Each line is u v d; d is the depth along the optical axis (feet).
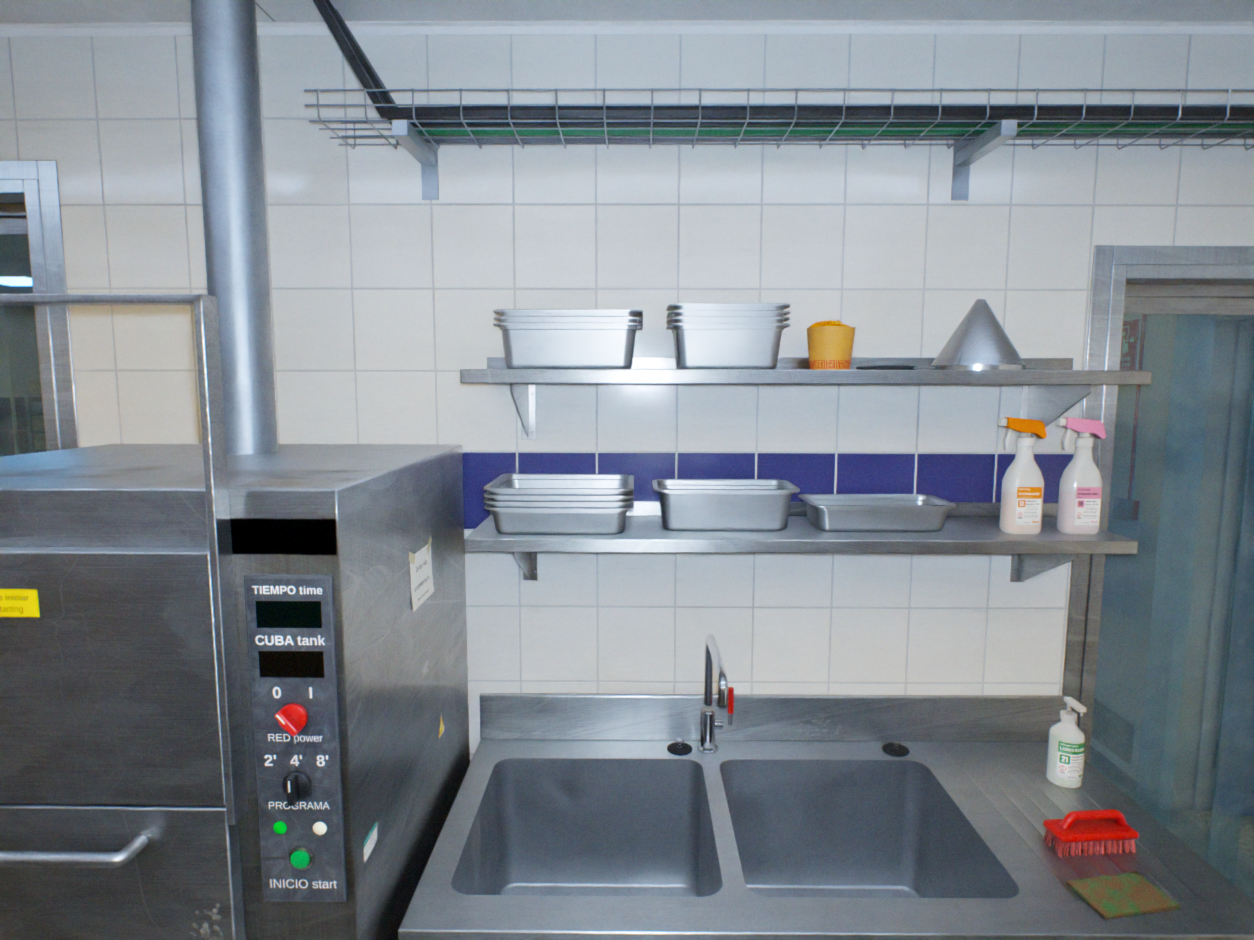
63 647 3.531
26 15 5.676
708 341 5.396
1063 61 5.837
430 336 6.120
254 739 3.666
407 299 6.088
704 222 5.999
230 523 3.566
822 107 5.216
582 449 6.217
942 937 4.123
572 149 5.943
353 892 3.784
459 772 6.044
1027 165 5.928
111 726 3.575
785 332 6.094
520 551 5.316
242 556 3.588
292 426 6.214
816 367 5.702
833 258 6.023
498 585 6.356
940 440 6.184
